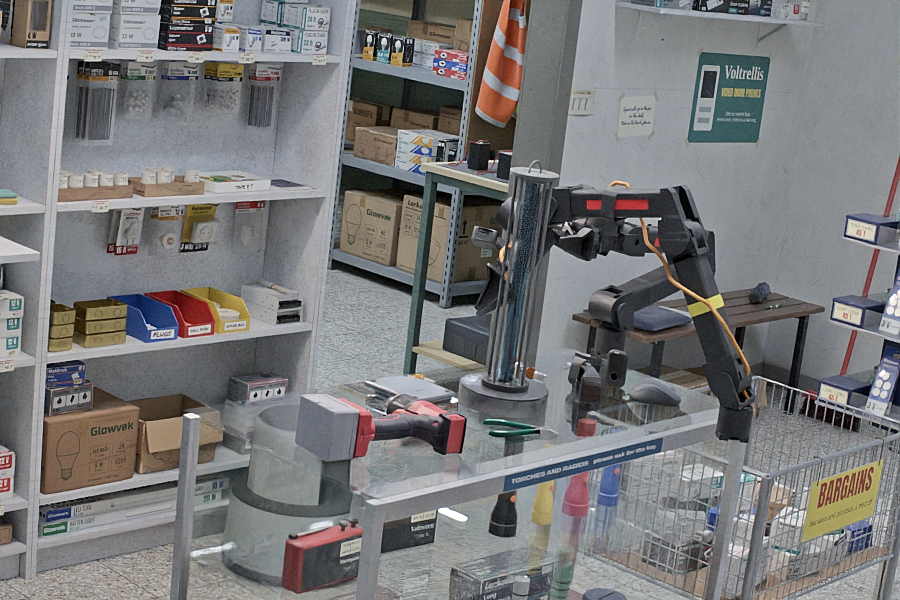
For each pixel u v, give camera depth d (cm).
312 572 270.3
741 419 294.7
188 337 450.3
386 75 862.5
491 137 778.0
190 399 475.2
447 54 775.2
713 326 294.9
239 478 461.9
